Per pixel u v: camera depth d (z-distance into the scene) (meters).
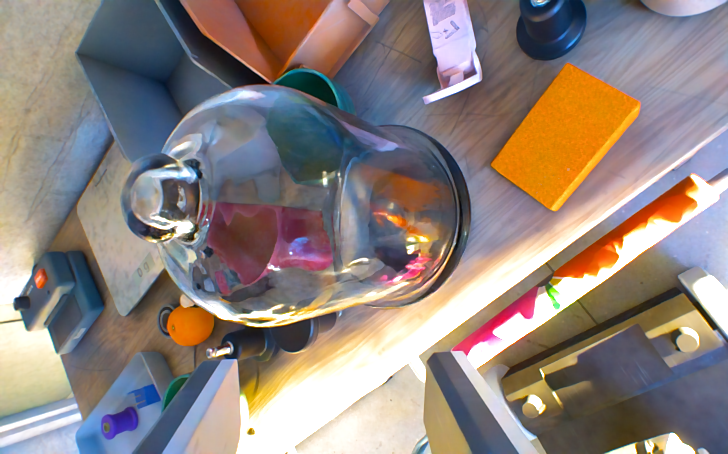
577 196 0.358
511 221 0.386
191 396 0.078
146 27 0.556
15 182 0.691
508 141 0.353
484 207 0.398
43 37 0.548
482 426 0.070
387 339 0.450
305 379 0.506
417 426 1.373
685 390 0.881
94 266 0.746
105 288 0.727
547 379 0.995
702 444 0.866
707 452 0.797
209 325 0.563
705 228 1.000
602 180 0.349
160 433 0.067
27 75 0.573
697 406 0.870
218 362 0.093
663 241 1.042
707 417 0.862
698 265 1.007
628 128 0.340
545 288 0.425
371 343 0.460
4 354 1.131
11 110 0.598
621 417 0.938
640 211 0.391
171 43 0.593
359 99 0.469
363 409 1.476
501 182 0.390
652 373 0.891
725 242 0.982
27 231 0.786
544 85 0.372
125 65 0.582
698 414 0.870
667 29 0.327
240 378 0.561
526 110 0.379
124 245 0.660
